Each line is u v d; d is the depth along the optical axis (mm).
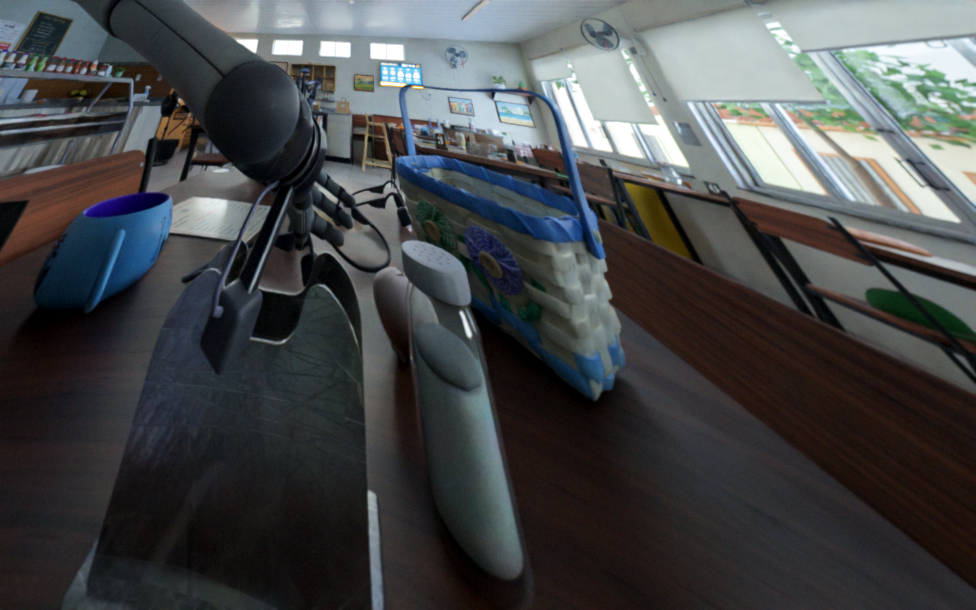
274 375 187
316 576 169
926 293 2847
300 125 227
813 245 2336
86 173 634
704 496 269
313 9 5572
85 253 338
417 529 203
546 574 203
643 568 220
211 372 191
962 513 344
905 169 2805
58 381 271
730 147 3612
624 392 330
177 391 192
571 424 281
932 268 2118
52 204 582
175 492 182
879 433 369
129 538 181
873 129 2899
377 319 328
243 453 181
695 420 329
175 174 4354
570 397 304
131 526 182
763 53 3233
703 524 252
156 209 377
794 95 3109
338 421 179
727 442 320
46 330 320
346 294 224
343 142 5869
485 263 331
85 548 193
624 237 549
